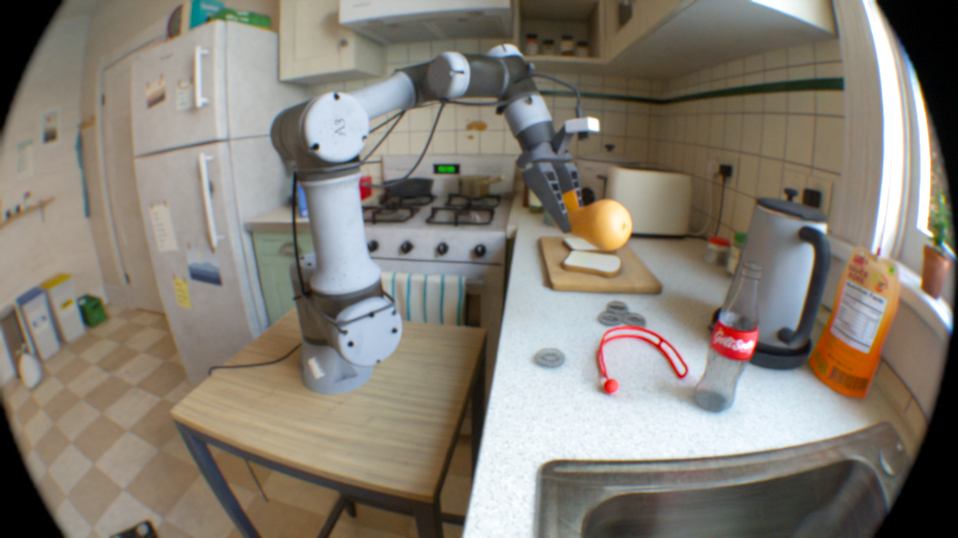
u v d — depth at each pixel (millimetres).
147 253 2260
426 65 514
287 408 531
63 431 1088
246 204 1333
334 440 477
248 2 1553
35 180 1587
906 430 218
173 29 1617
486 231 1175
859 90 352
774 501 271
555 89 1533
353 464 439
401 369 644
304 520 1078
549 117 519
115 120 1926
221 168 1175
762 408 359
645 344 518
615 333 551
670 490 281
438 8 1090
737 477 274
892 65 249
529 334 556
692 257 881
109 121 1938
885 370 322
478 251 1157
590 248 842
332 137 363
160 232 1322
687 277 756
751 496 272
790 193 422
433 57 1560
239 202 1290
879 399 303
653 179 978
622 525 300
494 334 1278
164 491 1040
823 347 391
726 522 285
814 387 372
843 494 241
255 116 1313
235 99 1181
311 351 564
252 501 1113
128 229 2235
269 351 678
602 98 1511
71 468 906
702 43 723
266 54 1299
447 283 1166
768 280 424
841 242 440
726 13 490
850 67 360
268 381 590
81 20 1523
